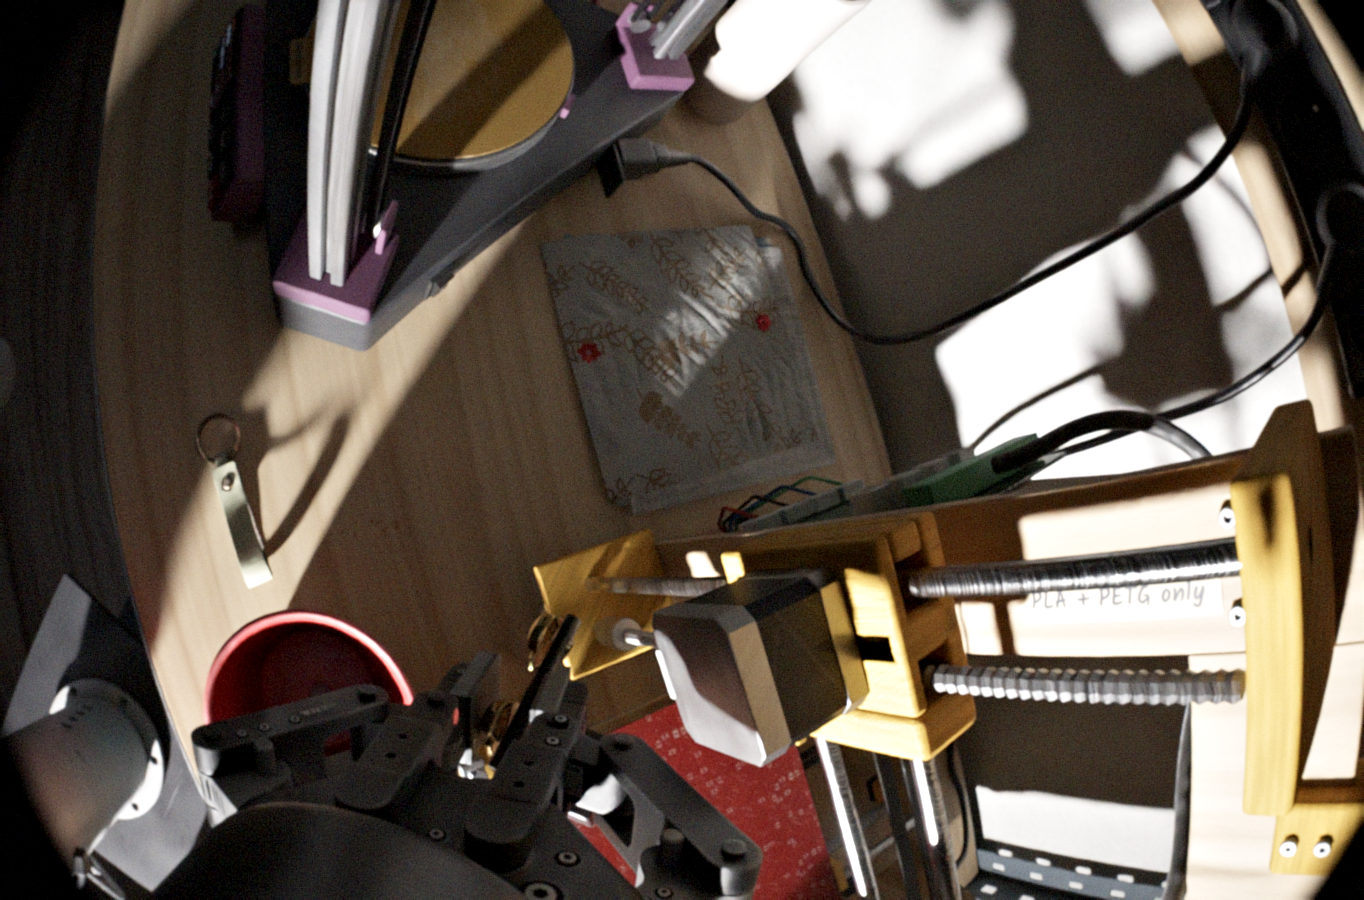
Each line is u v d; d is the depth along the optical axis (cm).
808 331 56.2
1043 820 51.9
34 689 32.4
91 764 26.5
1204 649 14.0
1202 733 14.1
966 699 17.3
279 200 30.7
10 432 67.2
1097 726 46.1
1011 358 47.8
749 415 51.1
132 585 28.1
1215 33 24.3
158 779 37.0
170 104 31.8
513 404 42.6
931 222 50.6
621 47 43.2
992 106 42.5
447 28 35.5
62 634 35.3
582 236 46.8
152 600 28.7
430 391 39.9
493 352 42.4
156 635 28.4
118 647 38.4
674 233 50.7
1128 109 33.7
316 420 35.9
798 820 36.3
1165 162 32.8
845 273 60.1
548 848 11.0
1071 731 48.5
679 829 12.2
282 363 35.2
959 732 17.1
